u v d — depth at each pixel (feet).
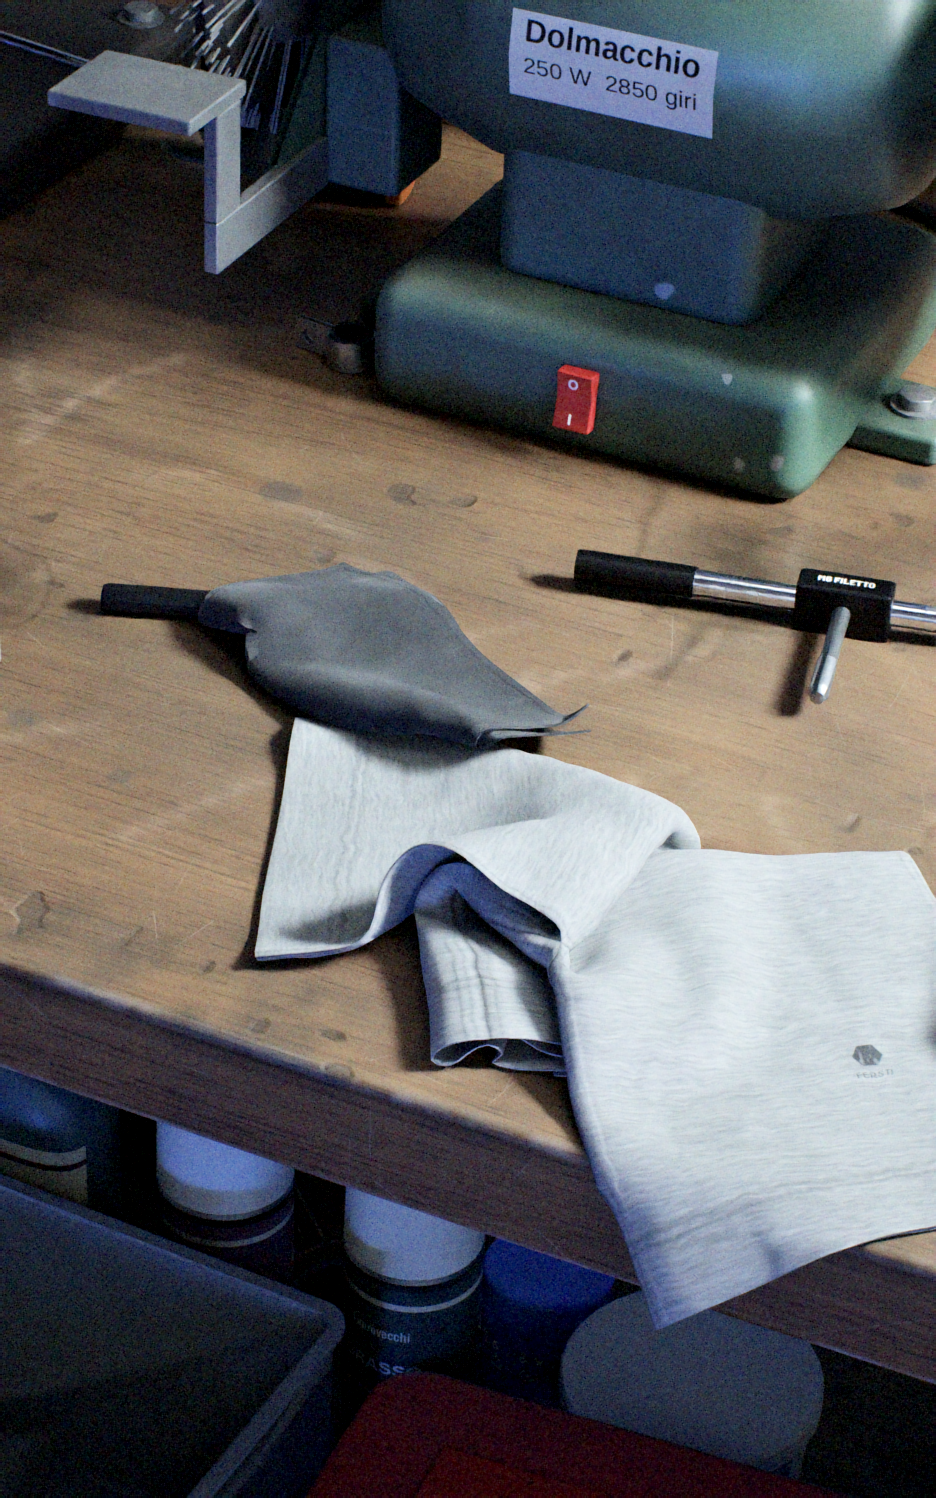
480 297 4.288
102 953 3.498
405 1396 5.198
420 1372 5.244
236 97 4.189
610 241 4.252
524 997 3.402
